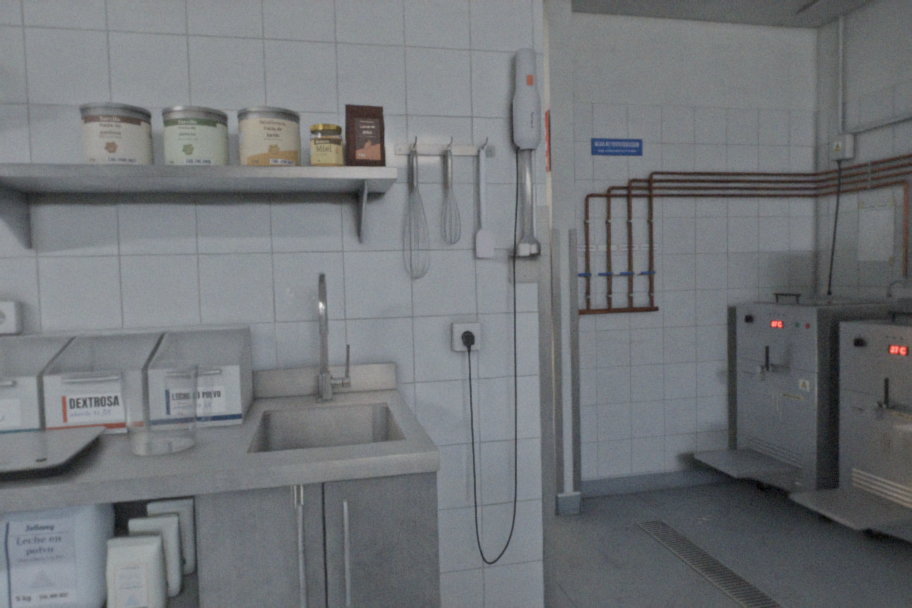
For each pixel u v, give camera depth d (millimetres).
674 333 3457
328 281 1833
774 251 3573
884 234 3188
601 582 2461
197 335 1728
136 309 1723
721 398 3539
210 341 1736
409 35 1853
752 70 3497
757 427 3271
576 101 3279
